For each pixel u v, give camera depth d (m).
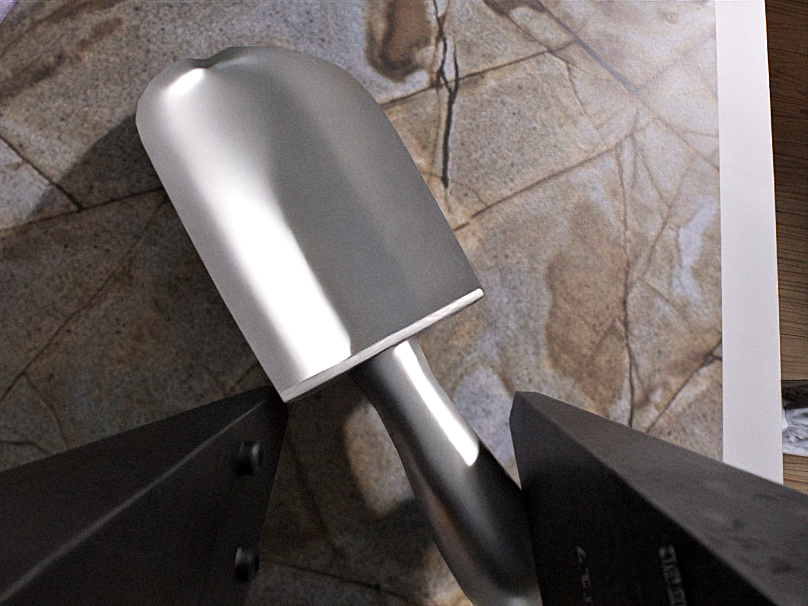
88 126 0.143
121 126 0.144
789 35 1.162
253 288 0.124
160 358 0.133
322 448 0.133
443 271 0.131
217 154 0.137
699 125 0.160
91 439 0.128
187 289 0.137
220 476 0.079
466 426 0.115
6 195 0.138
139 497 0.054
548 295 0.146
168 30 0.151
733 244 0.157
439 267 0.131
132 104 0.145
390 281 0.137
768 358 0.151
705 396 0.144
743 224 0.159
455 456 0.108
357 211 0.140
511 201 0.150
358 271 0.138
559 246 0.149
